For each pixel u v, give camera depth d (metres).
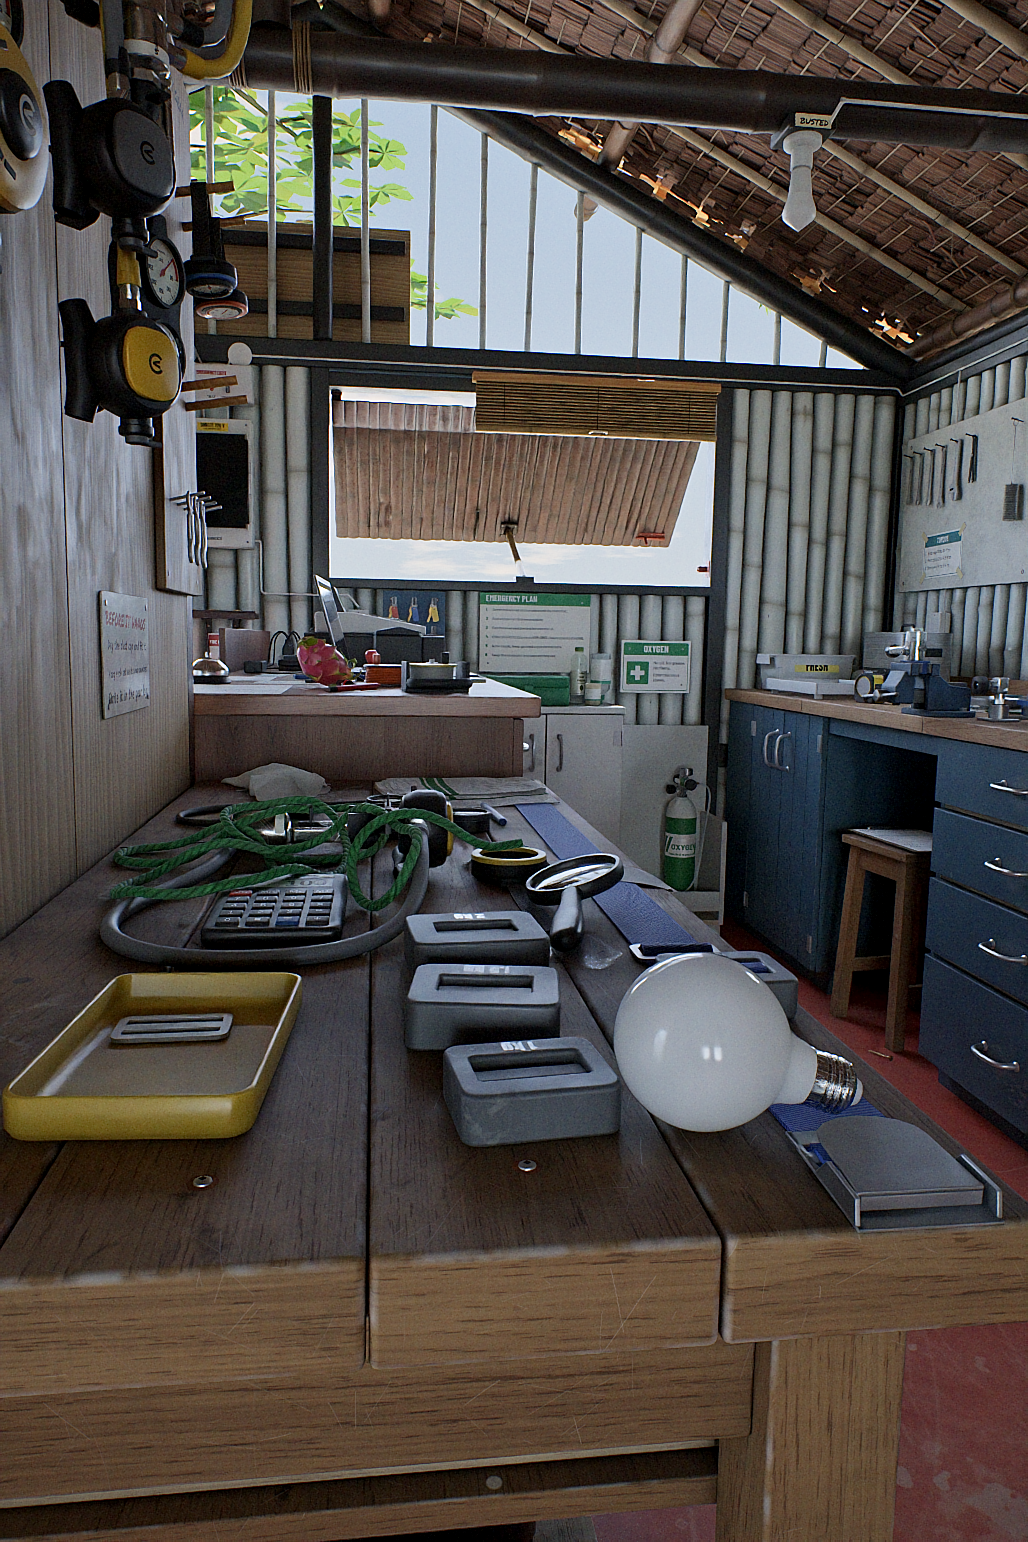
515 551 3.925
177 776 1.457
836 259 3.639
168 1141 0.454
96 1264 0.365
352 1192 0.415
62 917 0.809
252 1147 0.450
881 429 3.819
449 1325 0.377
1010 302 3.210
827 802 3.027
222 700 1.639
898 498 3.846
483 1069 0.493
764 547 3.844
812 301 3.694
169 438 1.330
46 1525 0.467
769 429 3.774
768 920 3.410
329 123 3.408
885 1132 0.445
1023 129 1.899
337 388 3.576
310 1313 0.370
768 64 2.883
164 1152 0.444
